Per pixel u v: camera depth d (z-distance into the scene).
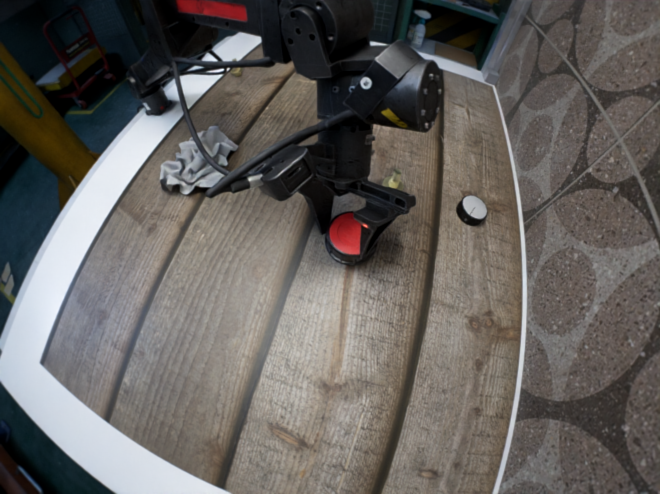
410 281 0.342
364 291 0.335
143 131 0.469
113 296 0.313
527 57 0.417
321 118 0.225
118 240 0.352
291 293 0.330
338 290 0.334
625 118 0.178
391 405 0.275
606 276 0.196
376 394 0.280
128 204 0.382
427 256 0.358
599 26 0.193
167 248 0.350
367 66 0.166
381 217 0.234
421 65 0.154
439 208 0.394
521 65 0.447
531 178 0.389
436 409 0.272
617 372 0.148
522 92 0.443
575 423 0.171
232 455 0.241
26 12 1.147
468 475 0.232
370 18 0.165
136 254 0.343
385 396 0.279
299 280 0.338
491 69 0.584
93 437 0.224
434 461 0.243
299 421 0.264
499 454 0.241
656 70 0.124
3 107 0.538
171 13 0.198
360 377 0.289
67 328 0.283
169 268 0.337
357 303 0.328
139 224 0.365
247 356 0.294
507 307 0.328
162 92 0.464
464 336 0.311
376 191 0.249
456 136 0.474
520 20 0.429
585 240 0.240
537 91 0.382
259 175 0.200
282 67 0.568
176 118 0.484
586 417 0.161
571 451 0.158
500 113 0.537
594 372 0.175
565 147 0.298
